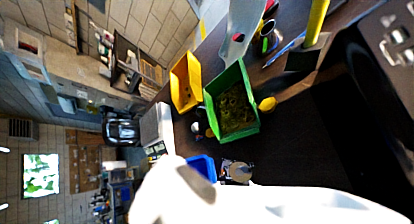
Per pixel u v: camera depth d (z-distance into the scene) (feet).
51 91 7.604
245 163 0.931
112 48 5.070
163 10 4.297
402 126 0.284
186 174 0.187
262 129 0.850
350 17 0.556
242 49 0.872
